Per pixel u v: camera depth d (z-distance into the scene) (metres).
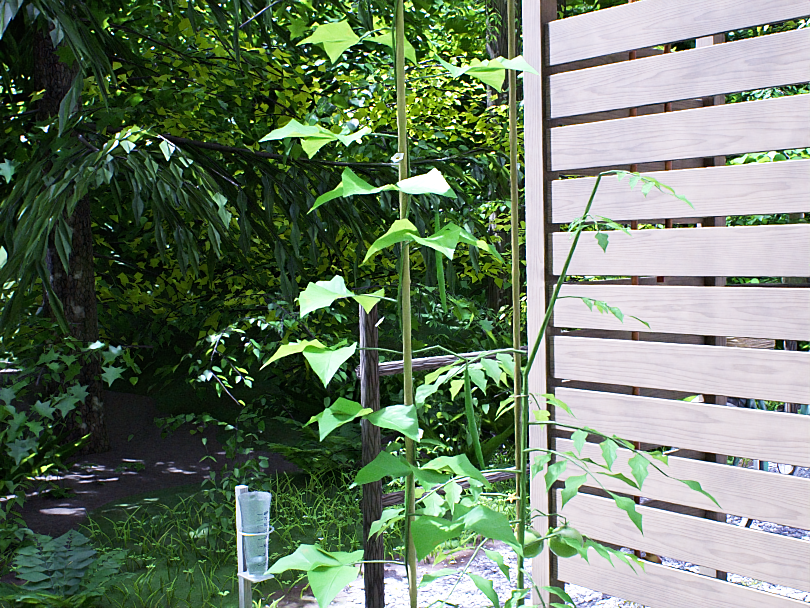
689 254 2.548
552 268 2.885
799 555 2.374
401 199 1.222
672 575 2.642
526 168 2.920
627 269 2.692
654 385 2.649
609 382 2.758
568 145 2.816
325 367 1.160
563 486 2.975
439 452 5.404
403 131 1.216
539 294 2.912
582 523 2.858
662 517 2.655
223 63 9.154
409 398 1.236
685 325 2.568
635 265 2.672
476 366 1.518
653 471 2.667
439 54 16.281
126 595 3.750
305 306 1.230
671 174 2.573
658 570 2.674
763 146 2.381
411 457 1.241
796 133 2.319
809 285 2.361
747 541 2.473
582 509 2.855
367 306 1.344
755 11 2.377
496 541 4.568
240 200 6.818
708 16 2.469
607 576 2.802
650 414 2.664
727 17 2.431
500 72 1.214
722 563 2.529
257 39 16.482
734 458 4.151
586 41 2.749
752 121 2.399
